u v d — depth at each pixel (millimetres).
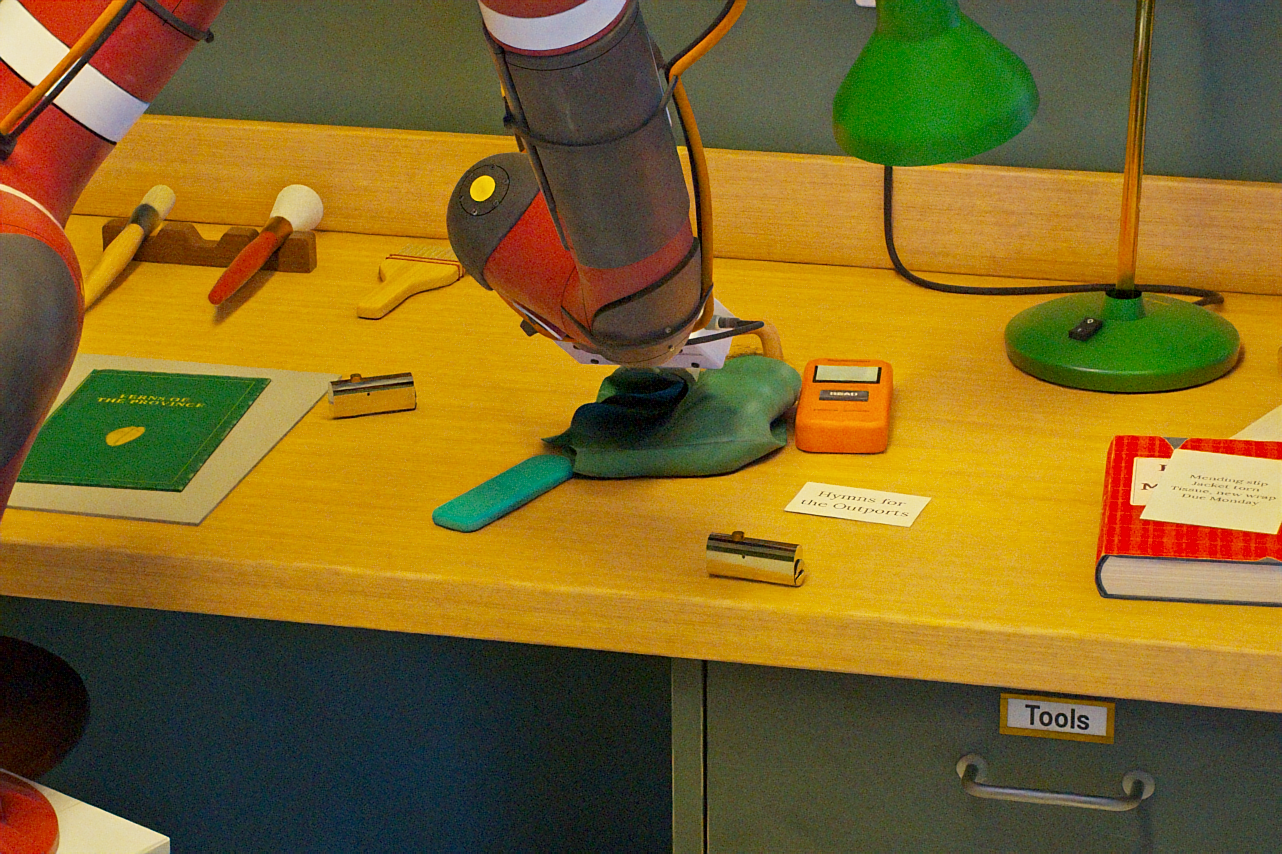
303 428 2726
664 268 2328
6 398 2026
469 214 2441
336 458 2670
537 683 3301
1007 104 2542
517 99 2224
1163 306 2862
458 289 3012
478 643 3301
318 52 3132
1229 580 2409
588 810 3335
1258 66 2945
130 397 2774
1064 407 2749
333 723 3366
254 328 2930
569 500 2591
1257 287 2976
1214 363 2786
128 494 2602
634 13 2192
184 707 3398
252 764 3402
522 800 3348
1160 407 2747
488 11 2171
